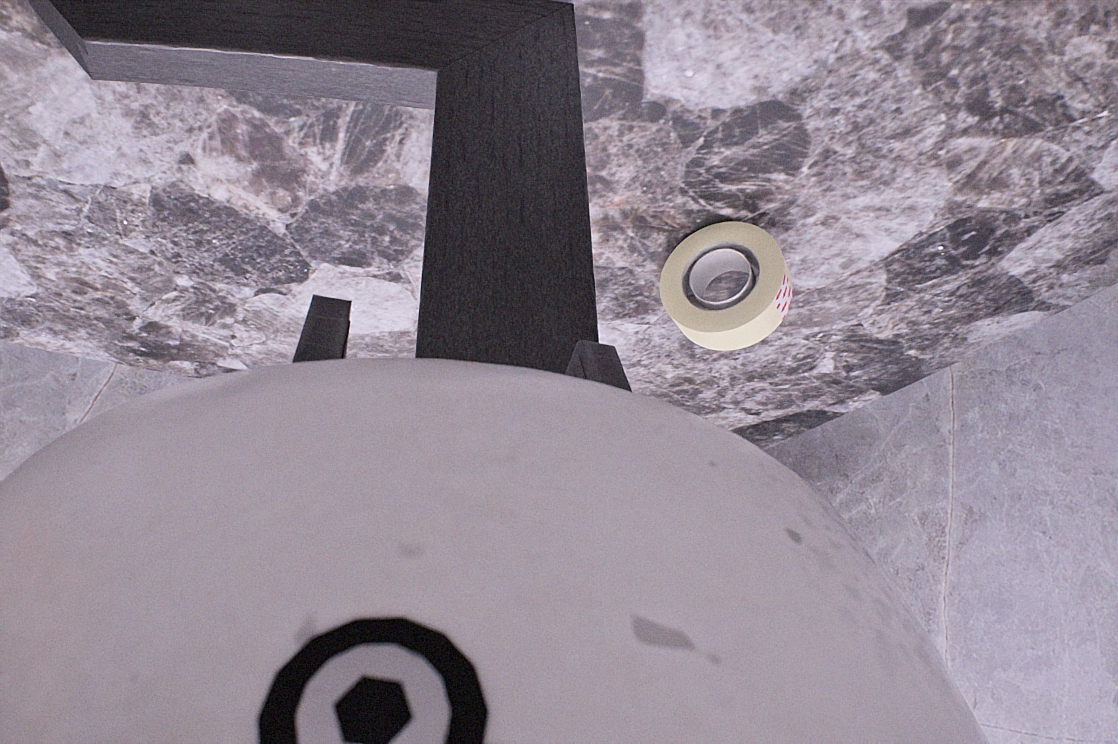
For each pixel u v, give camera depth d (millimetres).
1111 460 332
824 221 299
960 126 246
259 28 172
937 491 426
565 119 175
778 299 273
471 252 149
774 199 286
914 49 216
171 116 237
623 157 262
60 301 345
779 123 247
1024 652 351
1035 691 339
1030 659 346
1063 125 244
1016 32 207
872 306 366
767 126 248
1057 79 224
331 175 268
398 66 175
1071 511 346
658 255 321
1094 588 325
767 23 209
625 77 228
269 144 252
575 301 148
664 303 295
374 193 278
